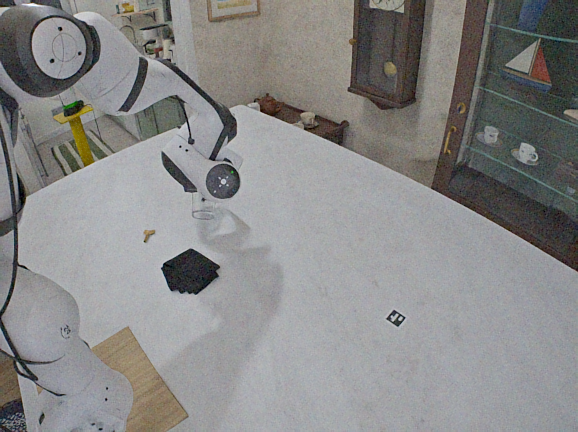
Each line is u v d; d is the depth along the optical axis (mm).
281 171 1228
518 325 689
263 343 703
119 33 408
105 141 3599
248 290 816
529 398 546
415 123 1632
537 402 538
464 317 727
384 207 1056
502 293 770
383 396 598
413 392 598
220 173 634
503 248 896
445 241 930
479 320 715
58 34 270
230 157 785
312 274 852
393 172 1215
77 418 462
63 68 290
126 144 3489
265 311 768
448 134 1076
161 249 928
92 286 817
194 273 838
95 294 797
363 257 893
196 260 868
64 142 3692
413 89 1513
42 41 260
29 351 298
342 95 1900
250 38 1979
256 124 1553
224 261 891
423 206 1057
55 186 1213
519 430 502
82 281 829
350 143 2038
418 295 788
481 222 990
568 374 574
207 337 713
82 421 469
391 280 828
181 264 859
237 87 2109
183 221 1021
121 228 1000
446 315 736
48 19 262
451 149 1136
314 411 582
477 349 656
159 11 2945
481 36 846
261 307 777
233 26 1850
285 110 2201
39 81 277
